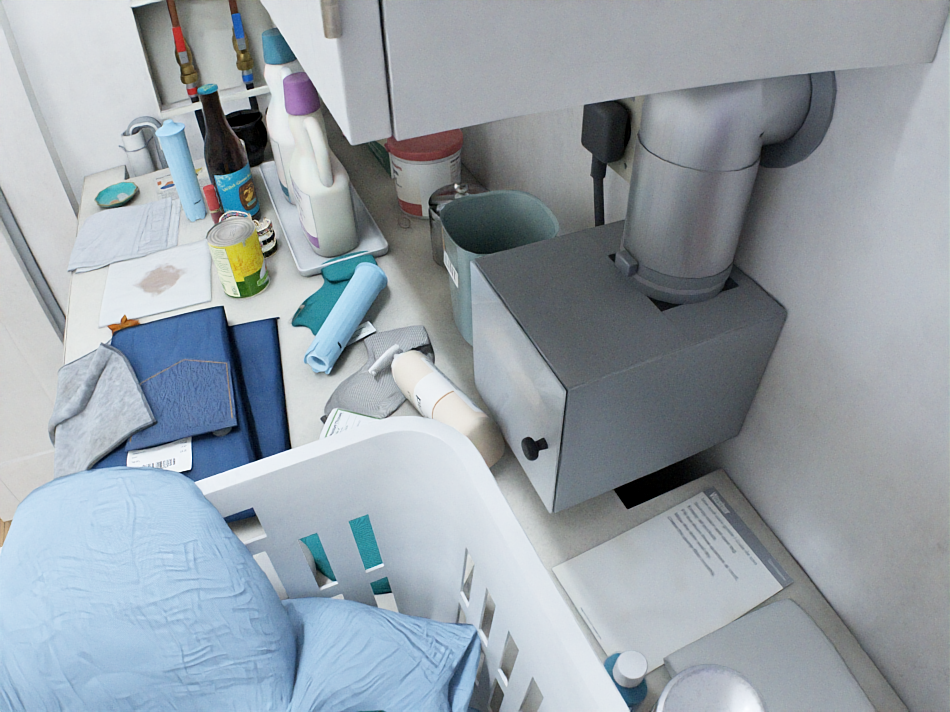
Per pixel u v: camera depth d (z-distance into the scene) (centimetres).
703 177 48.9
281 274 102.3
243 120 127.4
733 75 30.9
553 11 25.1
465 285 82.0
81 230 112.3
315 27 25.8
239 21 118.5
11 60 103.3
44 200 123.9
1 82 104.9
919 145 39.7
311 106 92.7
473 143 119.3
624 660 48.6
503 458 76.6
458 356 88.7
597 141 72.0
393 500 49.2
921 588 50.0
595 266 62.2
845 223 48.4
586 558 66.9
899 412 48.5
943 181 38.9
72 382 85.3
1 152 113.2
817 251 52.2
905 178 41.8
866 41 32.8
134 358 83.1
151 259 105.8
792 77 45.5
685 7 27.2
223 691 37.9
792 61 31.8
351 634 44.9
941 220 40.0
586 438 56.8
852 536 57.2
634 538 68.4
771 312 57.3
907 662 53.2
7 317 130.5
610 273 61.4
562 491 61.4
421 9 23.0
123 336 86.9
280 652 40.7
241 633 38.5
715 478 73.9
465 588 57.3
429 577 55.1
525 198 86.7
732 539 67.9
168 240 110.0
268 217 114.4
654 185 51.7
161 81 125.0
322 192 95.9
